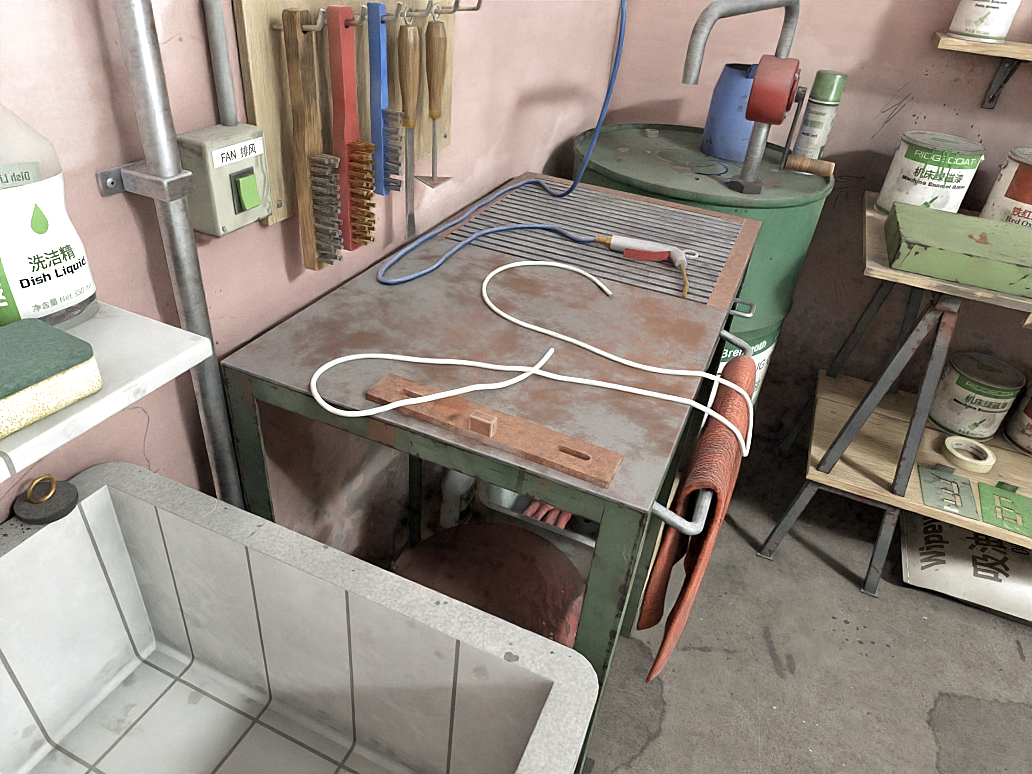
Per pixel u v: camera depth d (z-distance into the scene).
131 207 0.611
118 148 0.583
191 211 0.659
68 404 0.423
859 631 1.572
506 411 0.698
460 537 1.140
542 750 0.454
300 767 0.643
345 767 0.647
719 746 1.318
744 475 2.002
